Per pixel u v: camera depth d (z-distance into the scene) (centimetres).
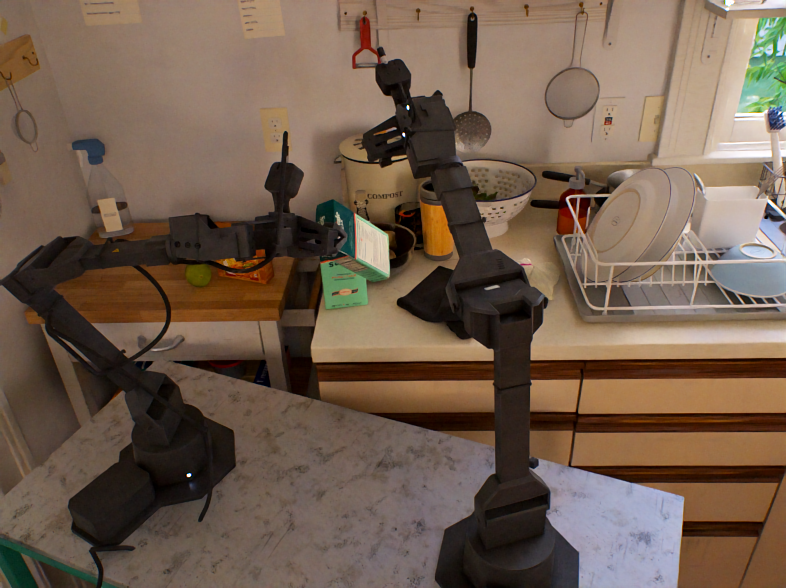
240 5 160.0
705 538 158.8
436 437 124.0
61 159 174.4
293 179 99.8
